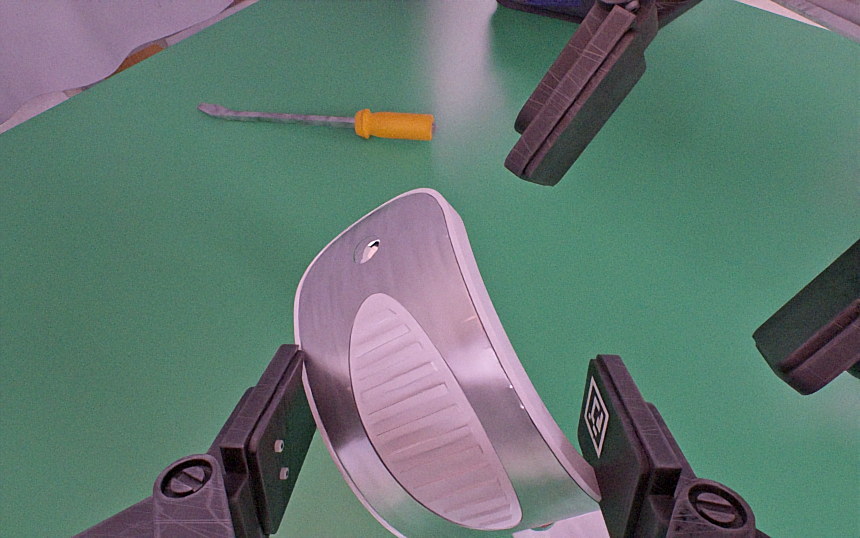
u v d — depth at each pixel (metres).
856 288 0.084
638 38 0.097
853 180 0.539
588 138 0.123
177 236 0.489
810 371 0.083
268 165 0.548
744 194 0.526
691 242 0.488
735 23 0.729
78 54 0.605
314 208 0.511
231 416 0.113
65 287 0.453
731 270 0.468
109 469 0.361
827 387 0.401
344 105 0.611
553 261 0.473
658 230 0.496
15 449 0.369
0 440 0.373
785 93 0.630
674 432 0.379
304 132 0.581
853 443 0.375
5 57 0.571
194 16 0.712
